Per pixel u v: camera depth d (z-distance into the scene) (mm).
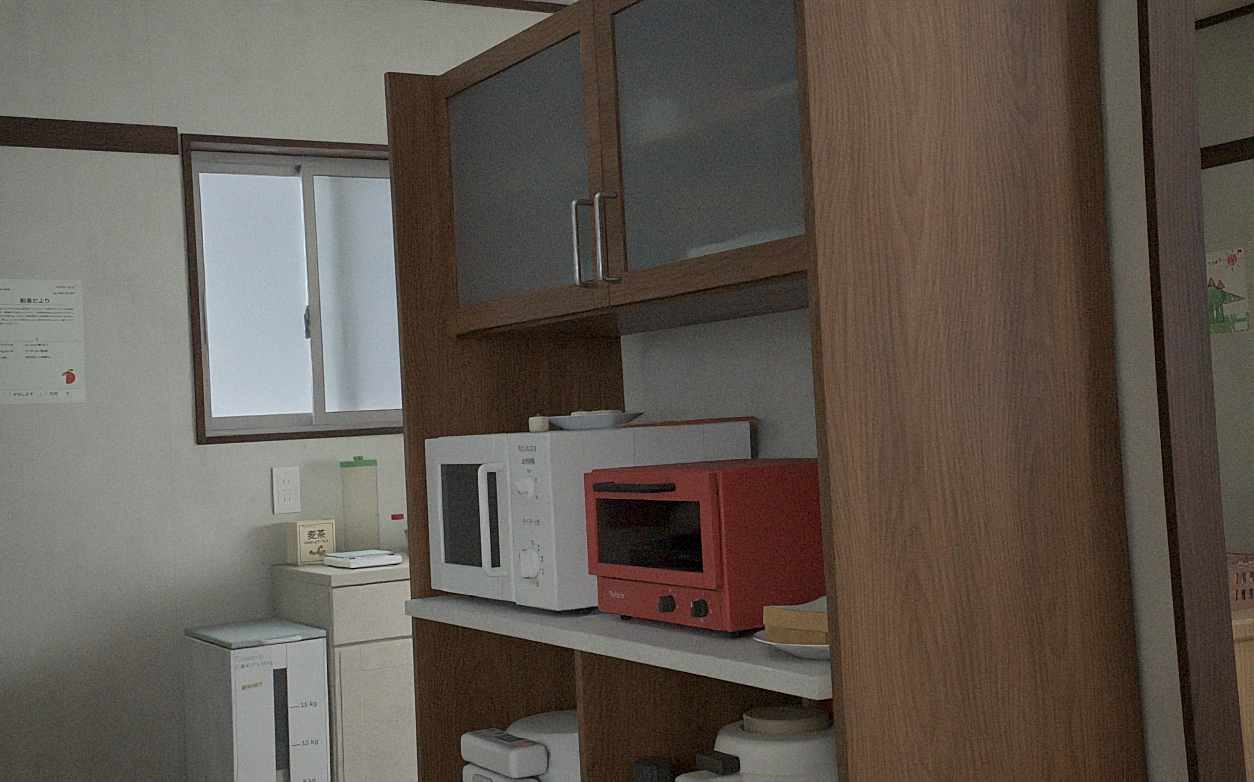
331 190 4406
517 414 2825
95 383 3956
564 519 2323
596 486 2168
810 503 2062
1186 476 1876
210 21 4147
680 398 2788
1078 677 1864
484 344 2800
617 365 2934
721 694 2316
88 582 3925
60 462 3907
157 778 3986
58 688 3882
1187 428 1881
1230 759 1883
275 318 4332
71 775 3889
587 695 2205
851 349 1725
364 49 4353
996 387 1826
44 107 3934
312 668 3724
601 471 2258
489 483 2745
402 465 4343
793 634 1828
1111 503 1906
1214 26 5354
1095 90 1927
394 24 4402
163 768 3994
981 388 1815
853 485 1716
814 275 1712
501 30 4566
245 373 4283
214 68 4145
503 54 2533
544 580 2340
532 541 2371
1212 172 5368
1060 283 1884
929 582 1762
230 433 4224
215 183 4271
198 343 4074
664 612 2096
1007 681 1810
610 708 2222
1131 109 1907
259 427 4290
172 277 4061
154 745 3985
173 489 4035
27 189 3904
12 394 3860
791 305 2361
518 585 2416
